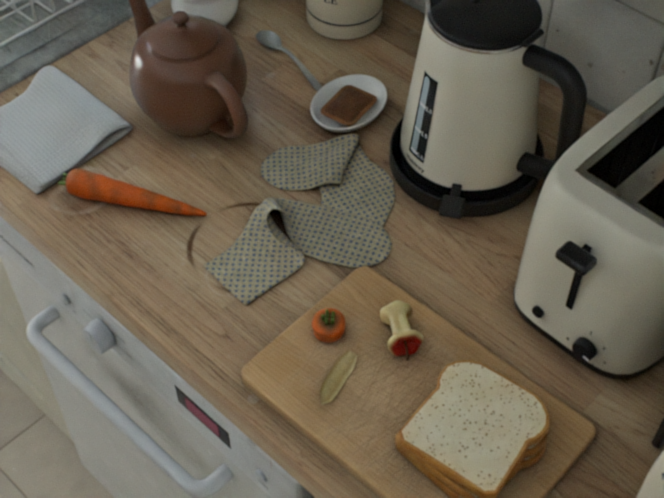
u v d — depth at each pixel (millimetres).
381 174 1195
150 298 1081
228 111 1205
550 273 975
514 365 1024
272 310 1070
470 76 1034
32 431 2017
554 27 1252
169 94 1162
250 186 1187
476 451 898
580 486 938
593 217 903
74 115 1231
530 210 1160
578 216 912
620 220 894
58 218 1156
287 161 1209
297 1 1416
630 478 943
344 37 1356
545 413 922
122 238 1136
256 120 1260
